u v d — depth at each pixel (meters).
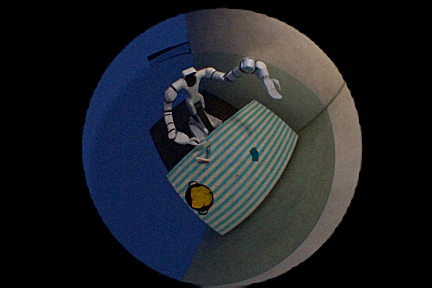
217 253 0.304
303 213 0.200
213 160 0.796
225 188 0.703
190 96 0.765
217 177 0.740
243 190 0.690
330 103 0.260
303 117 0.809
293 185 0.480
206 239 0.634
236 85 1.403
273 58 0.496
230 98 1.863
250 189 0.690
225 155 0.810
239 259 0.168
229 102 2.015
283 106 1.007
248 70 0.358
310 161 0.439
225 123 0.937
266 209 0.542
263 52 0.500
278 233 0.224
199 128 1.395
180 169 0.768
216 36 0.508
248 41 0.435
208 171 0.760
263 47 0.422
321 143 0.372
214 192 0.692
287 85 0.692
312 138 0.557
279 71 0.611
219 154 0.814
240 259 0.165
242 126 0.919
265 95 1.129
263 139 0.859
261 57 0.596
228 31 0.347
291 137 0.863
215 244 0.459
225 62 1.040
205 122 1.186
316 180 0.268
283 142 0.841
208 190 0.655
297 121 0.953
